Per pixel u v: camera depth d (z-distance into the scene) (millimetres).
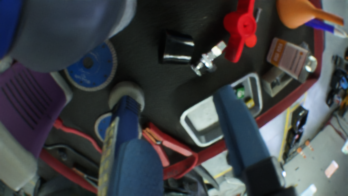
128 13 116
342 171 1999
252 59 292
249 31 206
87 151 330
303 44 284
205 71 284
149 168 96
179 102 310
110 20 65
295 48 212
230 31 224
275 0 219
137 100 250
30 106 118
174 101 306
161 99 297
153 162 103
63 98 199
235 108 55
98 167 359
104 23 58
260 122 394
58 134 279
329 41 1389
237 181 3045
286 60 237
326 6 998
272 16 241
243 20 194
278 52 257
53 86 180
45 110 146
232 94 63
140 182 82
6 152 55
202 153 421
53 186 1154
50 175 1607
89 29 51
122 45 221
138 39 223
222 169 2372
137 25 209
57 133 276
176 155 409
